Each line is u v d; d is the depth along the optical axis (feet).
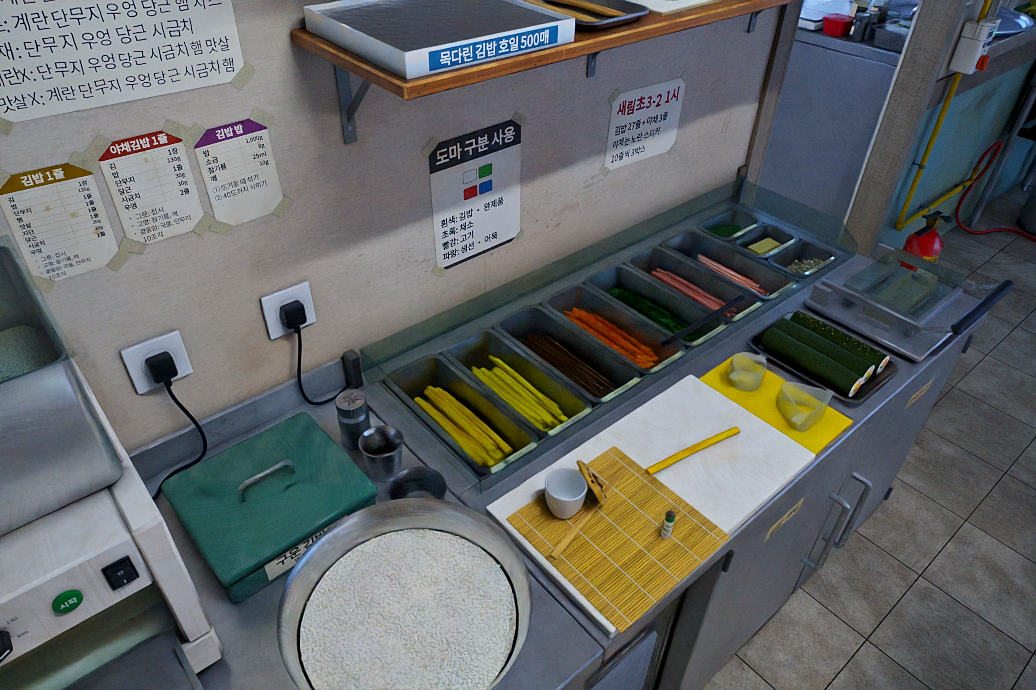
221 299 3.602
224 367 3.813
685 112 5.408
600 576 3.281
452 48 2.716
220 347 3.736
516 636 2.851
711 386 4.396
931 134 8.846
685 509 3.598
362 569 3.075
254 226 3.525
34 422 2.191
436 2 3.273
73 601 2.295
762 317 5.035
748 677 5.827
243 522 3.293
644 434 4.015
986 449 7.902
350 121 3.560
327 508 3.366
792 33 5.753
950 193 10.484
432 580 3.055
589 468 3.794
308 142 3.495
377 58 2.765
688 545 3.423
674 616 4.432
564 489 3.608
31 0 2.526
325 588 3.024
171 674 2.651
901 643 6.085
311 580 2.987
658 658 4.685
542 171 4.691
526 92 4.263
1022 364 9.091
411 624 2.884
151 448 3.700
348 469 3.558
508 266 4.934
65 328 3.165
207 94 3.075
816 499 4.584
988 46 8.119
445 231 4.379
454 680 2.717
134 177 3.041
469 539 3.202
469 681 2.704
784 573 5.101
